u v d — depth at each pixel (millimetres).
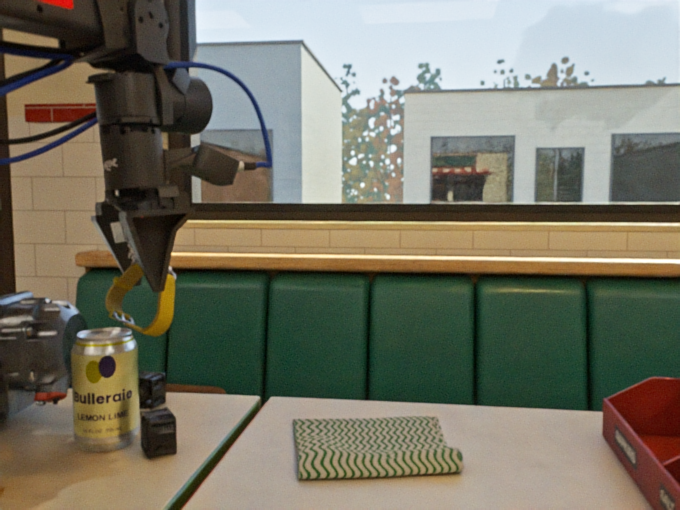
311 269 1278
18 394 743
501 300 1206
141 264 572
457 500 558
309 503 552
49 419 763
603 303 1181
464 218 1363
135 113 584
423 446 667
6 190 1443
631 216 1318
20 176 1439
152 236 576
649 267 1189
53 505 551
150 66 603
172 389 1195
